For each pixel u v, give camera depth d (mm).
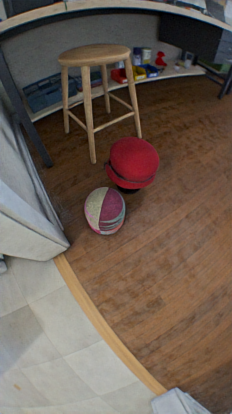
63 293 651
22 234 391
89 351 540
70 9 242
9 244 388
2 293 630
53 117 1099
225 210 800
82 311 621
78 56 468
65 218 790
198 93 1275
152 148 631
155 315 611
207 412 258
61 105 872
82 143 978
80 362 513
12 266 689
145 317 609
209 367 465
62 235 699
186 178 876
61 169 903
